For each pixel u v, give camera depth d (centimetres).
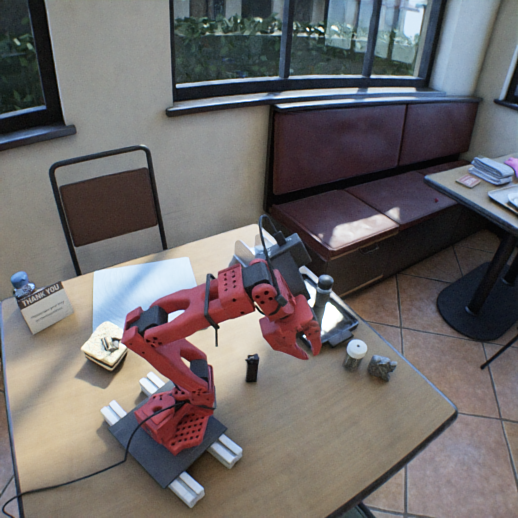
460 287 192.5
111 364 62.9
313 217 166.3
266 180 172.1
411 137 202.0
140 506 46.0
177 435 51.2
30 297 69.2
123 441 50.9
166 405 49.2
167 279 86.8
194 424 52.6
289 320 41.9
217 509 46.5
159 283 85.5
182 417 51.1
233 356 69.8
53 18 92.8
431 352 158.2
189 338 73.0
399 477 111.8
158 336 38.9
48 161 117.1
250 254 87.6
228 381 65.1
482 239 239.7
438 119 208.0
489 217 123.8
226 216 174.2
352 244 152.9
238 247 92.3
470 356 155.5
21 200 118.8
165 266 90.7
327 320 77.5
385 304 184.3
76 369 65.0
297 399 62.3
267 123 156.6
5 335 70.0
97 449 52.7
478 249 229.3
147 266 90.5
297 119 155.2
